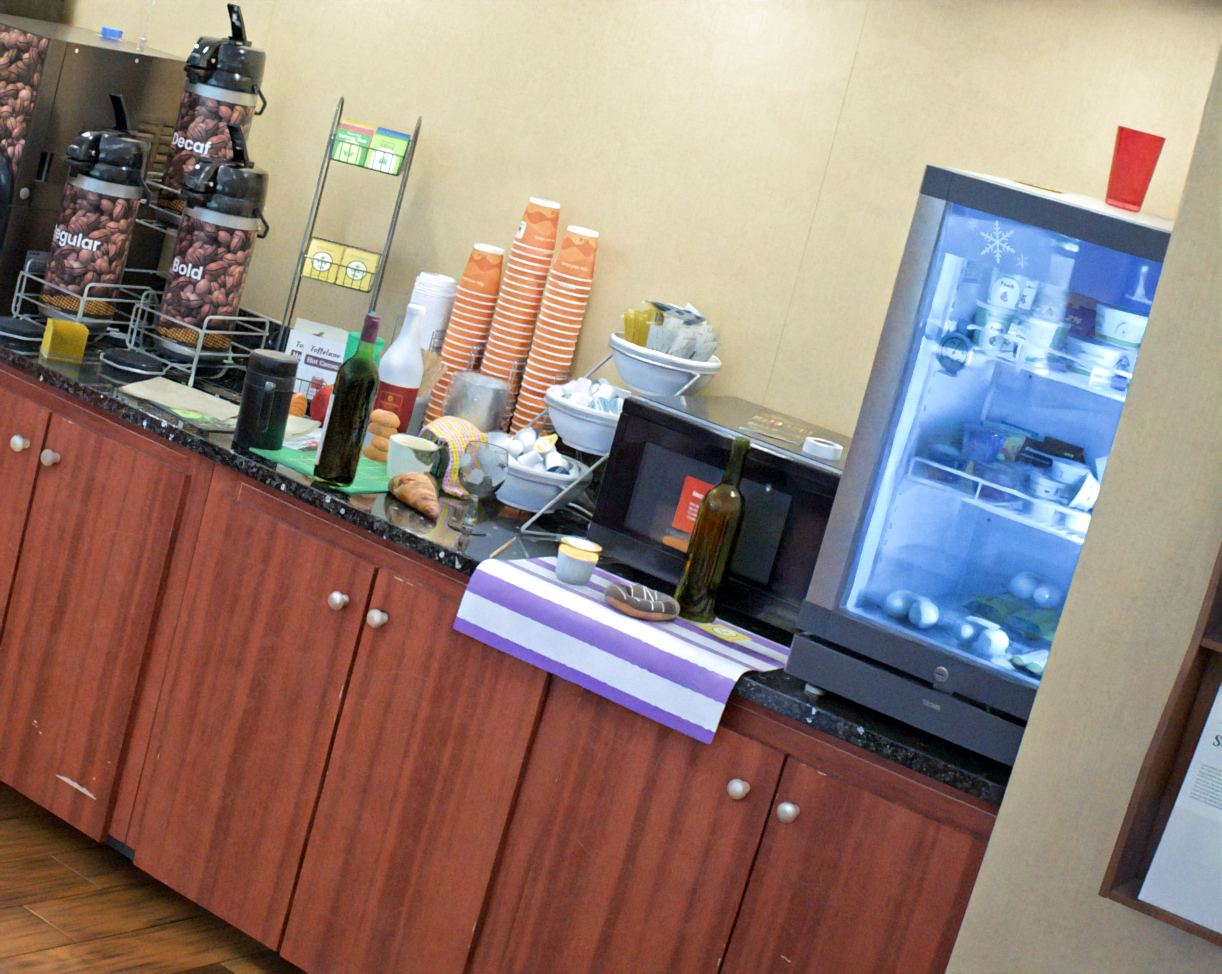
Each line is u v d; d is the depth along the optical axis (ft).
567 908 11.685
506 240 14.911
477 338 14.655
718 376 13.871
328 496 12.830
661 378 13.411
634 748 11.516
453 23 15.299
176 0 16.888
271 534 13.102
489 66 15.092
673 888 11.307
